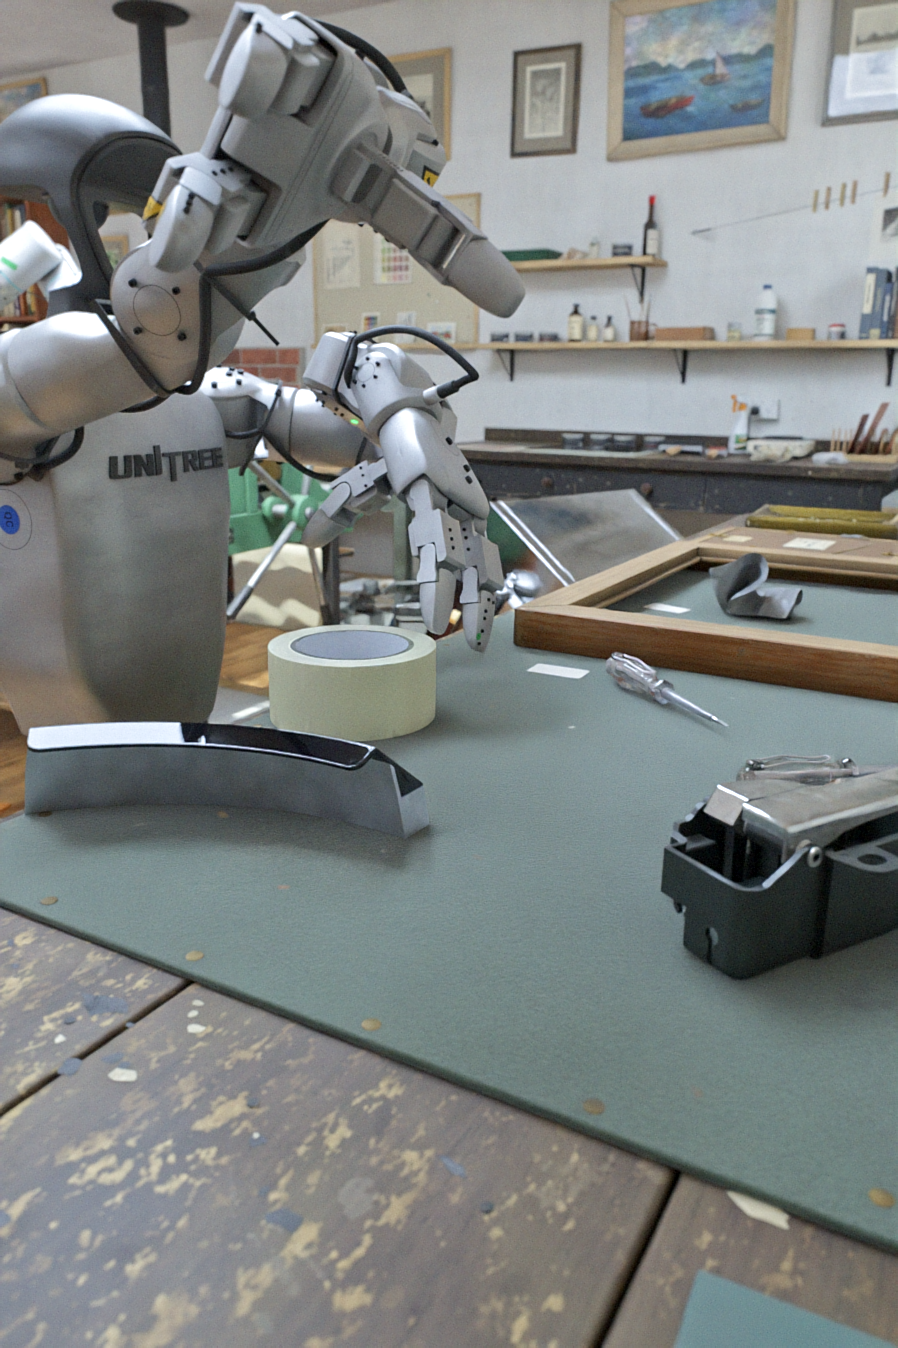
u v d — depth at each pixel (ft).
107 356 1.952
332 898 1.470
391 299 15.502
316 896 1.476
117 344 1.926
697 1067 1.116
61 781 1.738
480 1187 0.962
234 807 1.779
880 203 10.151
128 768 1.755
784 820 1.291
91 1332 0.810
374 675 2.084
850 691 2.471
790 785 1.400
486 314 14.845
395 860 1.590
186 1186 0.958
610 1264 0.880
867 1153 0.994
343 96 1.309
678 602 3.532
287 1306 0.835
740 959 1.262
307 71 1.172
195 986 1.275
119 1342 0.802
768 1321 0.813
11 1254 0.881
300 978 1.272
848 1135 1.018
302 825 1.711
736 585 3.362
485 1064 1.116
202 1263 0.875
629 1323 0.825
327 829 1.697
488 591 2.351
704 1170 0.972
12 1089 1.085
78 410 2.020
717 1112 1.047
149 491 2.457
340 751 1.600
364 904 1.455
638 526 8.008
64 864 1.561
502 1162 0.993
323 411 2.923
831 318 12.586
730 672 2.608
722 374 13.383
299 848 1.627
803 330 12.315
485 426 15.259
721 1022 1.196
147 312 1.856
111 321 1.912
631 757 2.048
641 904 1.466
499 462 12.999
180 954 1.321
